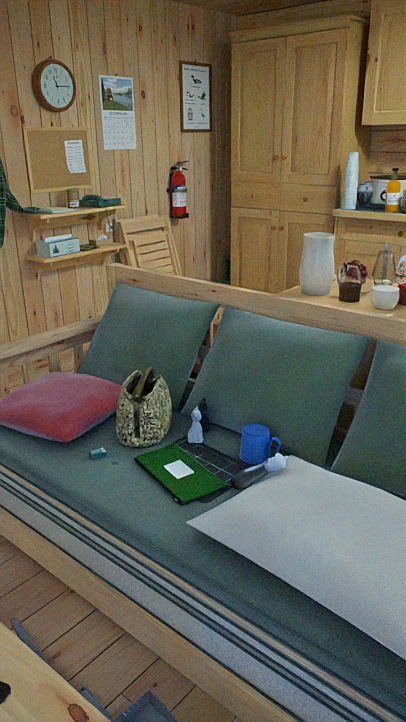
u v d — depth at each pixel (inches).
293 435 65.53
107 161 143.32
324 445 64.49
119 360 83.21
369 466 60.07
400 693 38.69
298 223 154.44
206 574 49.36
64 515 62.56
